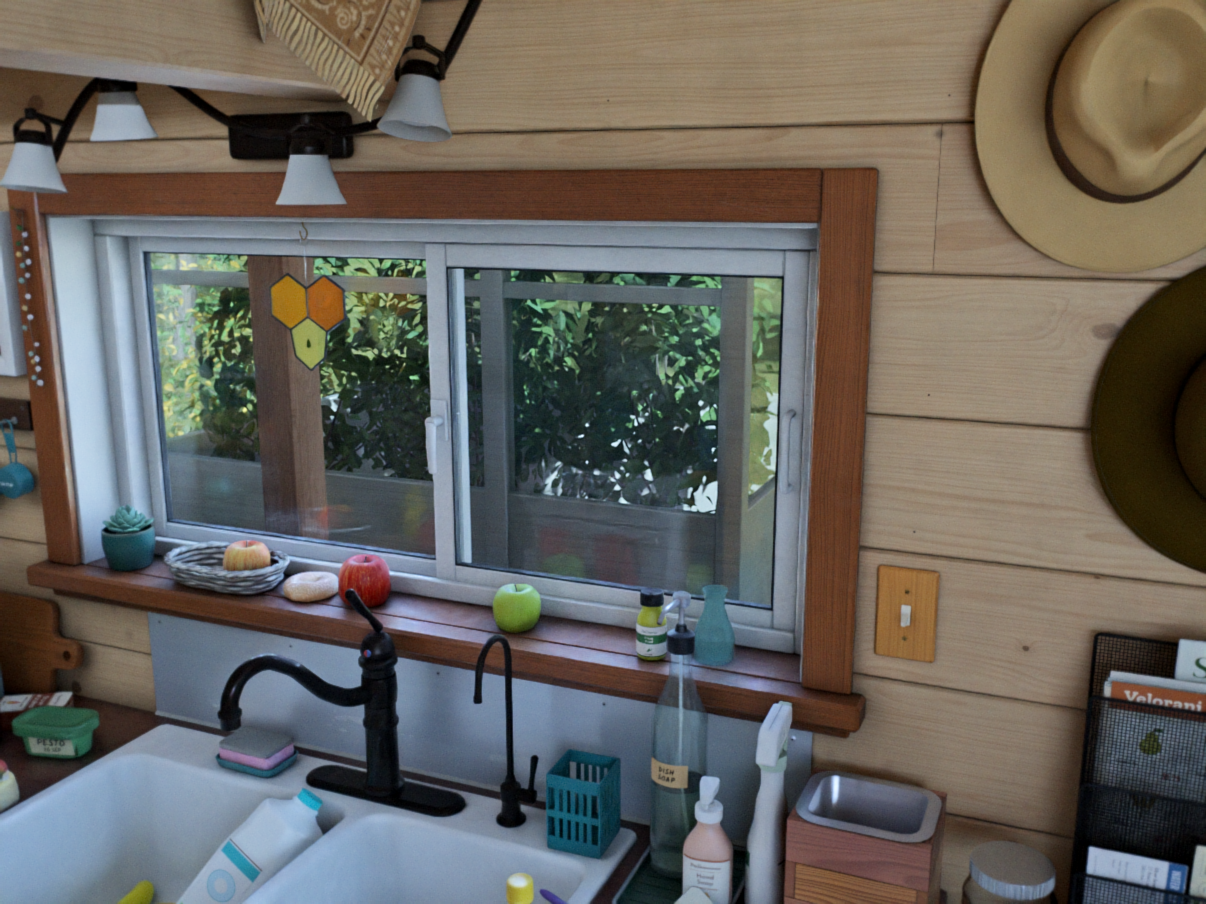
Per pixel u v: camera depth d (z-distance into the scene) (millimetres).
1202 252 1203
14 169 1612
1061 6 1182
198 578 1807
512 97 1471
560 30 1427
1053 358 1282
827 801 1414
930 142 1285
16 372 1886
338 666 1772
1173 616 1287
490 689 1669
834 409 1371
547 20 1431
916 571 1386
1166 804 1271
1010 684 1374
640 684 1516
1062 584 1327
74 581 1895
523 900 1151
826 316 1352
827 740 1482
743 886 1444
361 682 1625
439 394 1720
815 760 1495
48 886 1662
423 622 1685
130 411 1970
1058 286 1264
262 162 1641
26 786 1710
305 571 1873
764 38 1333
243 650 1843
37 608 1990
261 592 1806
